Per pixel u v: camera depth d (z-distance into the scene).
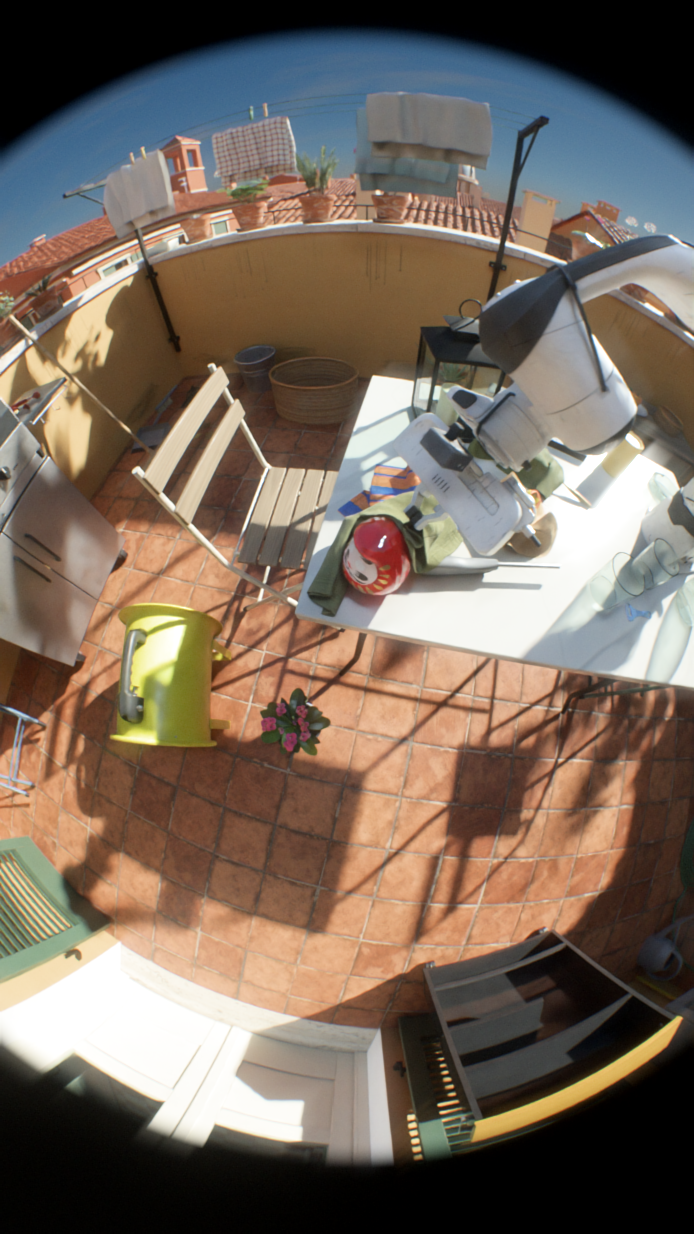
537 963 0.593
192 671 0.891
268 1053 0.403
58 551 0.934
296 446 1.656
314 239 1.080
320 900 0.854
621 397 0.187
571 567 0.521
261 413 1.791
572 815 0.926
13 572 0.736
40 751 1.017
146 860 0.879
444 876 0.880
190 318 1.588
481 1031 0.313
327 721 0.962
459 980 0.562
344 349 1.753
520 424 0.296
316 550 0.538
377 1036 0.515
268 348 1.753
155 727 0.756
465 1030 0.326
